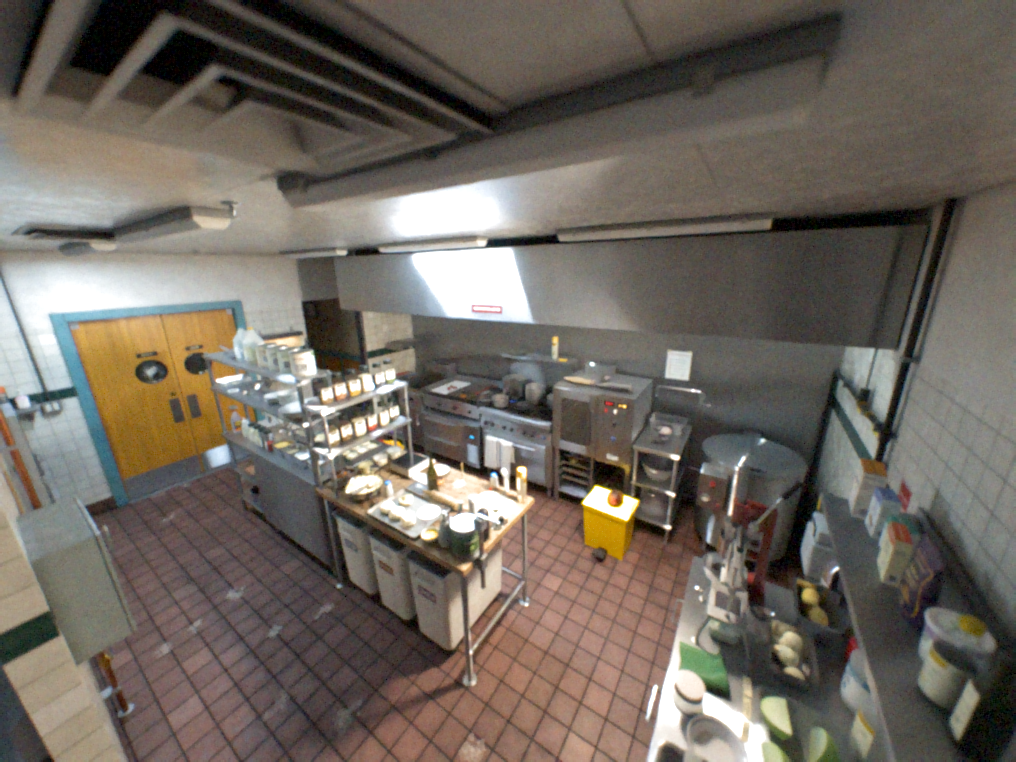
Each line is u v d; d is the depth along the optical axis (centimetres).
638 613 265.7
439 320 522.2
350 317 638.8
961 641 83.7
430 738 196.1
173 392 428.5
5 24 36.5
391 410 299.1
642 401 341.8
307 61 44.8
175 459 439.0
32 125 62.5
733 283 222.3
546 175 104.8
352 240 305.3
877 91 56.2
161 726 202.4
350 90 46.7
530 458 394.2
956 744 73.7
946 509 127.4
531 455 392.5
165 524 369.3
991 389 114.3
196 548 336.2
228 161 85.7
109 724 163.2
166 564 317.8
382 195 90.7
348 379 686.2
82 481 372.8
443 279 349.5
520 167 68.1
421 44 42.9
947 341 143.9
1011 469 101.0
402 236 279.3
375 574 270.5
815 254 198.4
